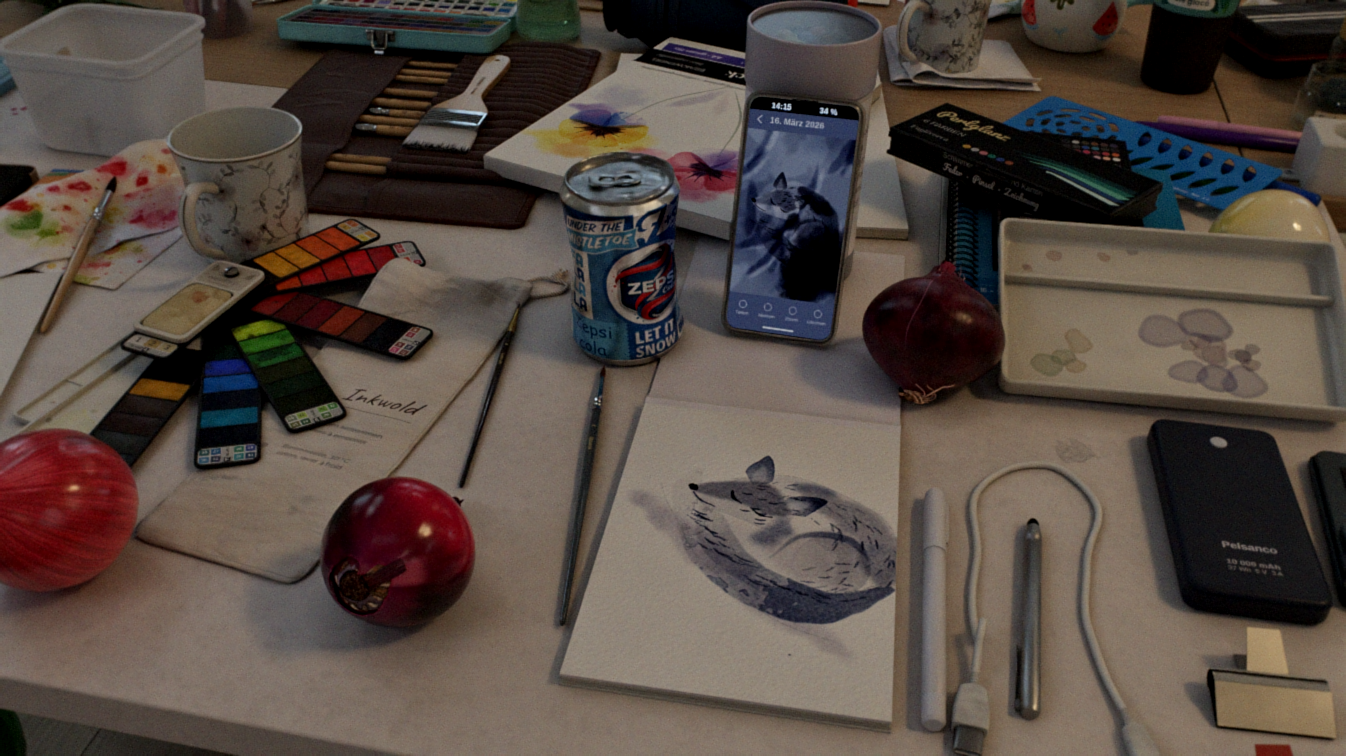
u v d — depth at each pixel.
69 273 0.817
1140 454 0.700
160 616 0.583
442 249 0.872
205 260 0.852
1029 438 0.709
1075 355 0.752
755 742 0.532
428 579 0.547
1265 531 0.625
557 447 0.693
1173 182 0.959
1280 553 0.612
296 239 0.839
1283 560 0.608
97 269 0.838
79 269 0.835
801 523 0.635
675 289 0.746
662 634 0.571
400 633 0.578
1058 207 0.822
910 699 0.553
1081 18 1.180
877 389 0.741
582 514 0.641
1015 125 1.046
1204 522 0.630
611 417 0.717
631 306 0.730
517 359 0.763
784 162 0.750
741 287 0.773
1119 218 0.809
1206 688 0.561
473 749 0.526
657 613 0.582
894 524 0.636
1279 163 1.017
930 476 0.680
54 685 0.549
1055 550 0.634
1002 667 0.569
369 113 1.044
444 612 0.572
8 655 0.562
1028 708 0.541
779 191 0.754
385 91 1.082
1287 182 0.988
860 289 0.837
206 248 0.791
